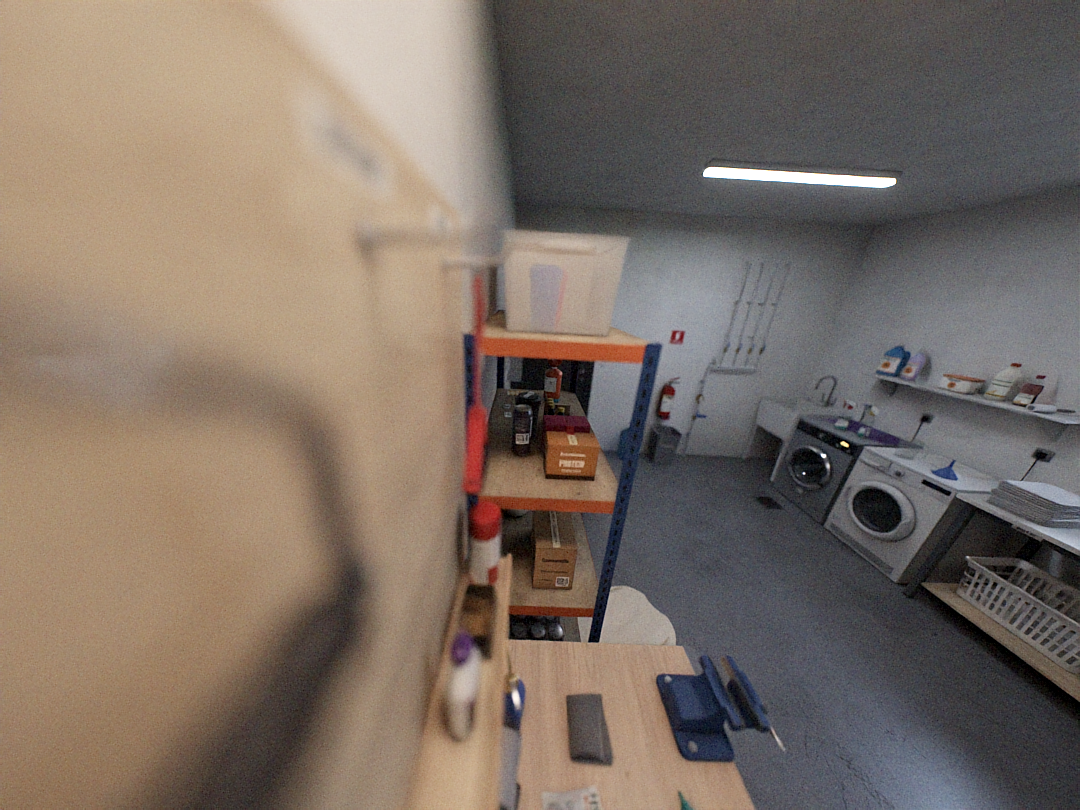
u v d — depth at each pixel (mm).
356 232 197
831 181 1923
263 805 69
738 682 754
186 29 96
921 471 2183
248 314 123
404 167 266
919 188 2119
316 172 158
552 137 1707
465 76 617
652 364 695
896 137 1519
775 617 2001
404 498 304
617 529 870
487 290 1132
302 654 92
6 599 67
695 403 3804
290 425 85
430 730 430
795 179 1923
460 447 584
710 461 3919
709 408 3828
